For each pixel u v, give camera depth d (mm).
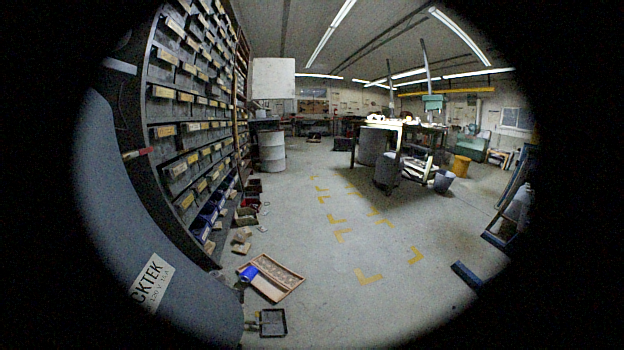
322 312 292
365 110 6677
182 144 415
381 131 2007
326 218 1036
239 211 1010
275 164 1981
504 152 1495
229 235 794
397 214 979
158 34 128
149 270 62
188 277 131
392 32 1402
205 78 507
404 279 389
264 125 2350
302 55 3152
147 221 124
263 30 1661
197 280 151
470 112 2556
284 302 348
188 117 469
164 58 195
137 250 67
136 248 67
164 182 312
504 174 1262
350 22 1373
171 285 80
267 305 322
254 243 753
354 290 399
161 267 83
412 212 963
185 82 377
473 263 278
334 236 832
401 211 1009
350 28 1578
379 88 6288
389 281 406
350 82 5996
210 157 734
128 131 204
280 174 1961
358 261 593
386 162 1328
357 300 336
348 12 923
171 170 323
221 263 538
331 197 1352
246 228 834
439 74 2555
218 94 689
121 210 71
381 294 341
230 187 999
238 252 648
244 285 421
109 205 55
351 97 6317
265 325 214
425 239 627
